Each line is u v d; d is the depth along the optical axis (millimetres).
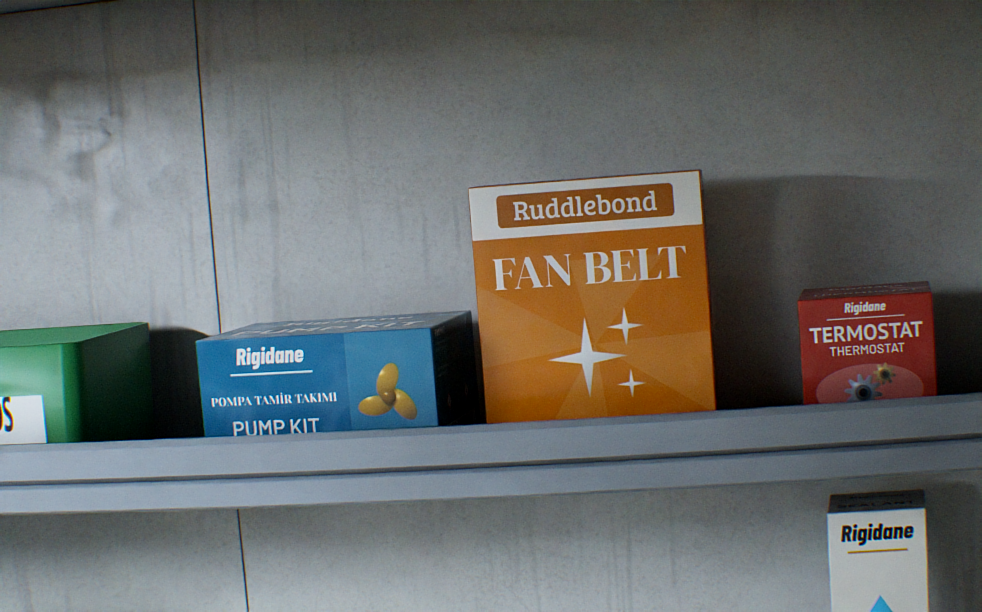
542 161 1241
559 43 1234
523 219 1123
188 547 1305
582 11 1230
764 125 1214
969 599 1210
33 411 1140
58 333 1278
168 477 1103
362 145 1262
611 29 1227
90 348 1154
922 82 1194
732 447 1042
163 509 1105
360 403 1118
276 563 1294
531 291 1126
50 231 1307
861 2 1197
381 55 1256
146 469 1104
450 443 1070
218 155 1281
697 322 1113
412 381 1111
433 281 1260
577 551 1255
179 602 1309
